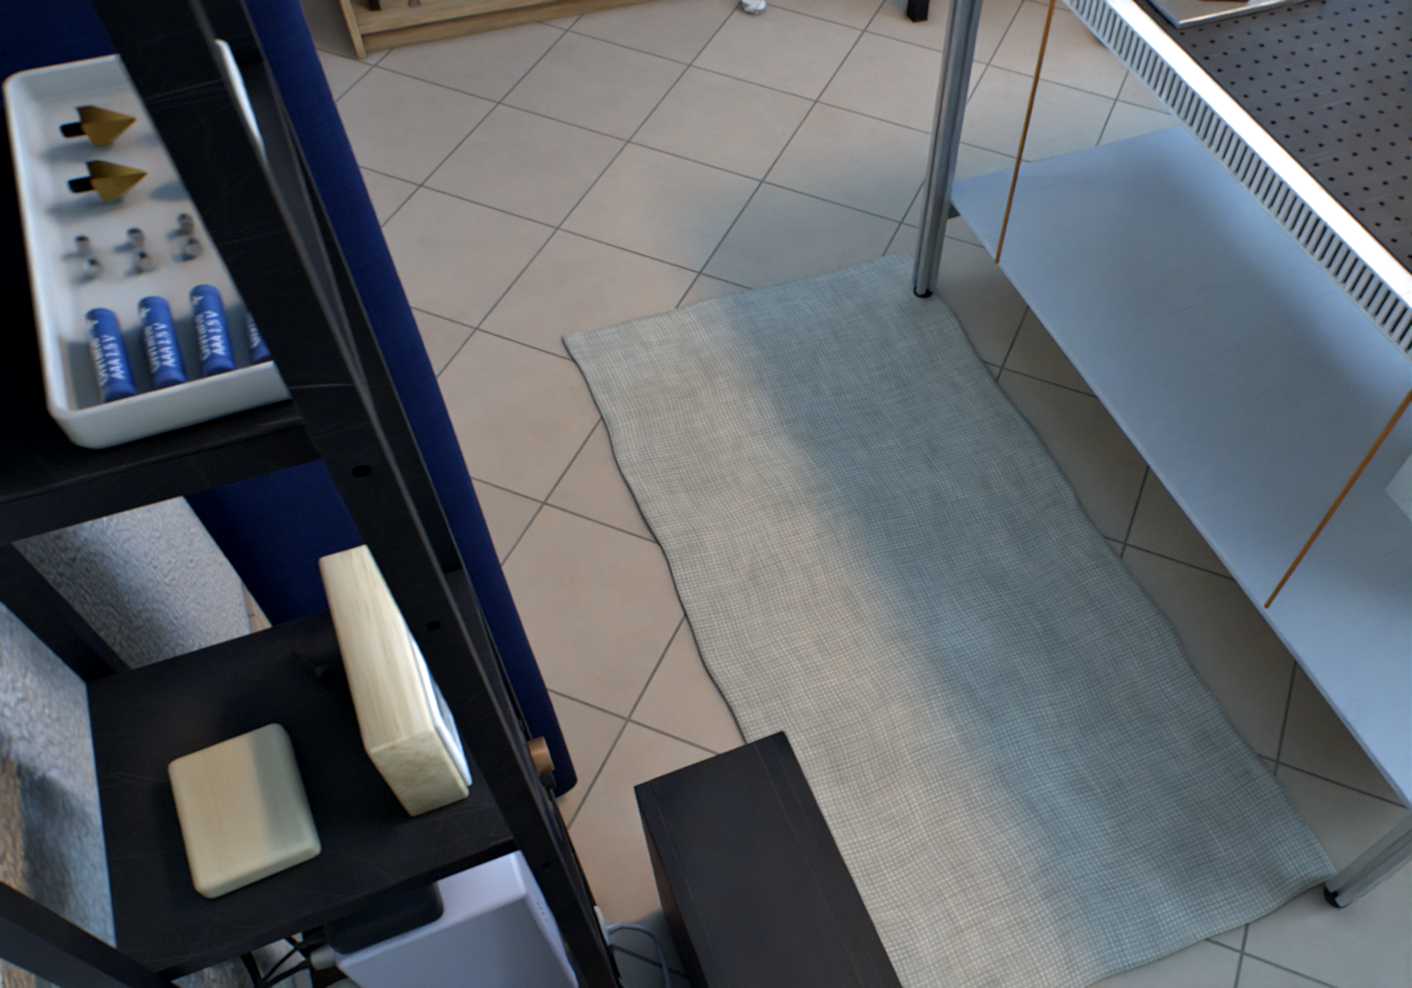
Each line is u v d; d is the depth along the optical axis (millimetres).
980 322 2146
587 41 2560
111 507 383
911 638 1755
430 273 2131
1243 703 1732
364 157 2299
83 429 364
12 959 545
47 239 417
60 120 459
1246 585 1565
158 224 430
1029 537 1874
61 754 866
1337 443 1718
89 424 363
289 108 674
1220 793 1643
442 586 456
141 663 1113
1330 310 1877
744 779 1185
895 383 2043
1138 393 1750
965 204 1969
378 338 832
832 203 2307
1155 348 1805
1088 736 1681
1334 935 1544
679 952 1437
